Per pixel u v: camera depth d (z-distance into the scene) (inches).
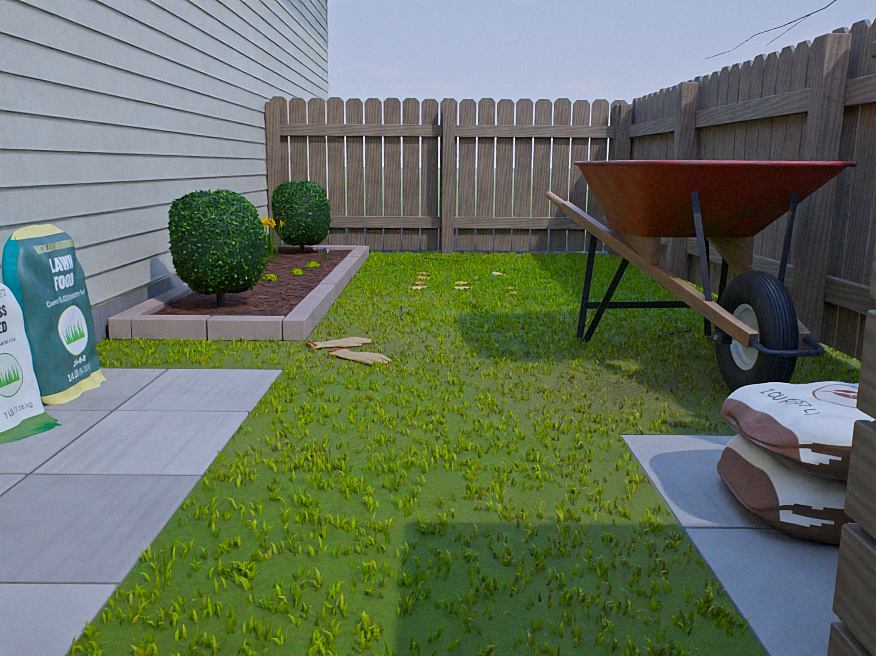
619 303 126.77
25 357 84.66
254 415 87.74
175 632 47.04
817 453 55.82
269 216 243.06
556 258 233.24
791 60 132.01
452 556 56.42
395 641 46.30
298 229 217.27
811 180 94.24
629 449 78.27
